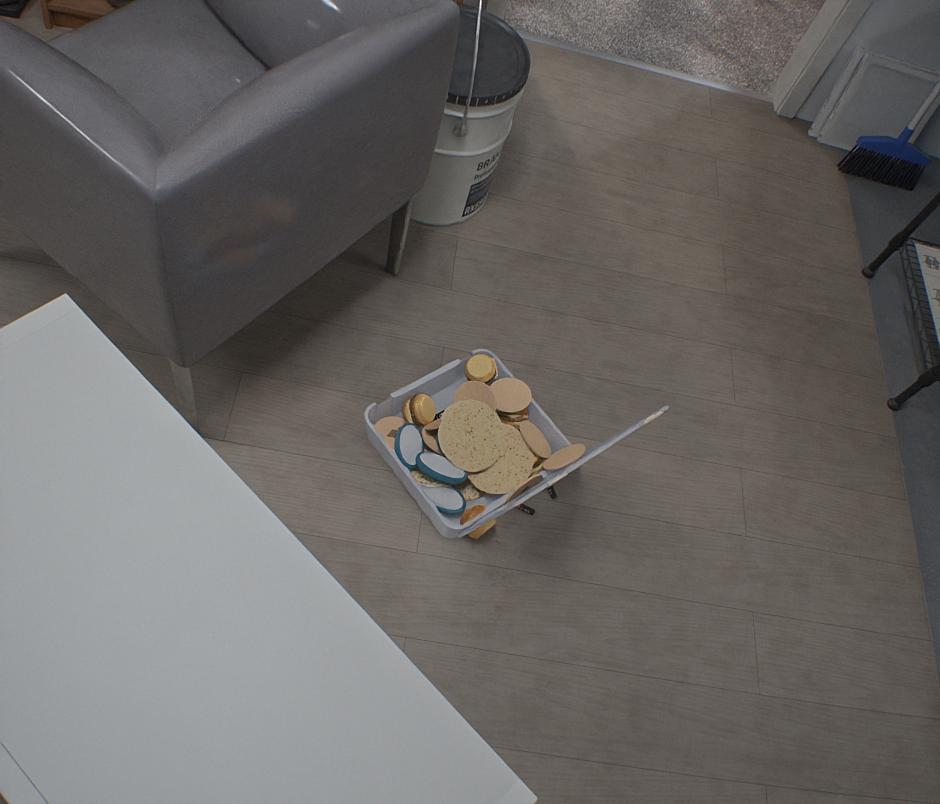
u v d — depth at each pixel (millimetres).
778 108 2647
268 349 1856
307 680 795
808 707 1705
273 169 1251
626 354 2058
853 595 1855
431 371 1917
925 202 2598
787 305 2250
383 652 822
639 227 2280
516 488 1662
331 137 1323
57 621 775
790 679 1727
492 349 1983
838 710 1715
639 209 2314
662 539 1826
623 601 1736
